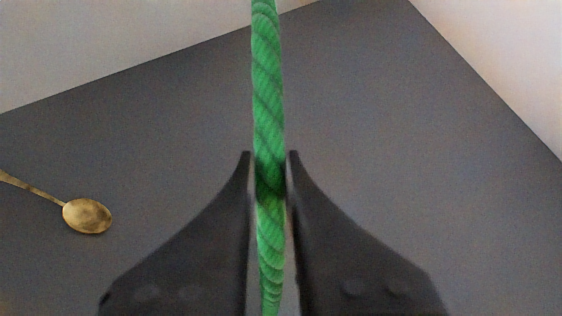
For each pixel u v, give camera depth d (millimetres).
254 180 144
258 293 572
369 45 806
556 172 682
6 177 629
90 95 725
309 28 823
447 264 601
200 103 725
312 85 753
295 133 701
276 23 150
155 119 705
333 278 80
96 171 654
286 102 732
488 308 573
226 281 80
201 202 635
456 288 584
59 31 628
